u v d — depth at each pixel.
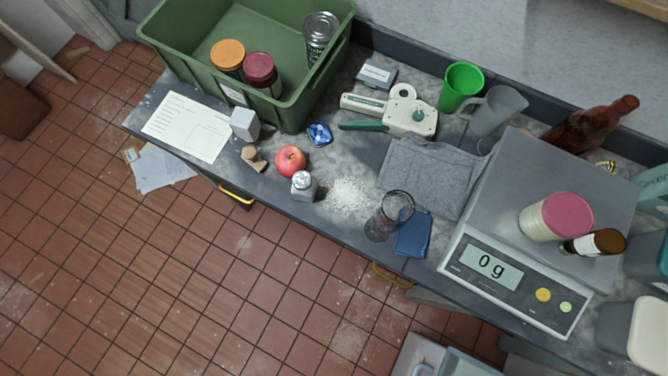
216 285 1.504
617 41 0.532
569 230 0.502
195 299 1.486
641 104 0.608
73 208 1.615
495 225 0.589
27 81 1.821
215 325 1.453
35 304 1.481
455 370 1.069
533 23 0.573
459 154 0.720
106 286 1.504
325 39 0.667
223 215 1.605
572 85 0.643
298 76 0.780
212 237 1.571
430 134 0.694
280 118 0.663
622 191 0.608
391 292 1.494
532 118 0.750
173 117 0.751
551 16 0.548
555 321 0.583
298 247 1.556
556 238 0.526
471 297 0.634
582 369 0.599
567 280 0.584
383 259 0.656
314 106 0.750
